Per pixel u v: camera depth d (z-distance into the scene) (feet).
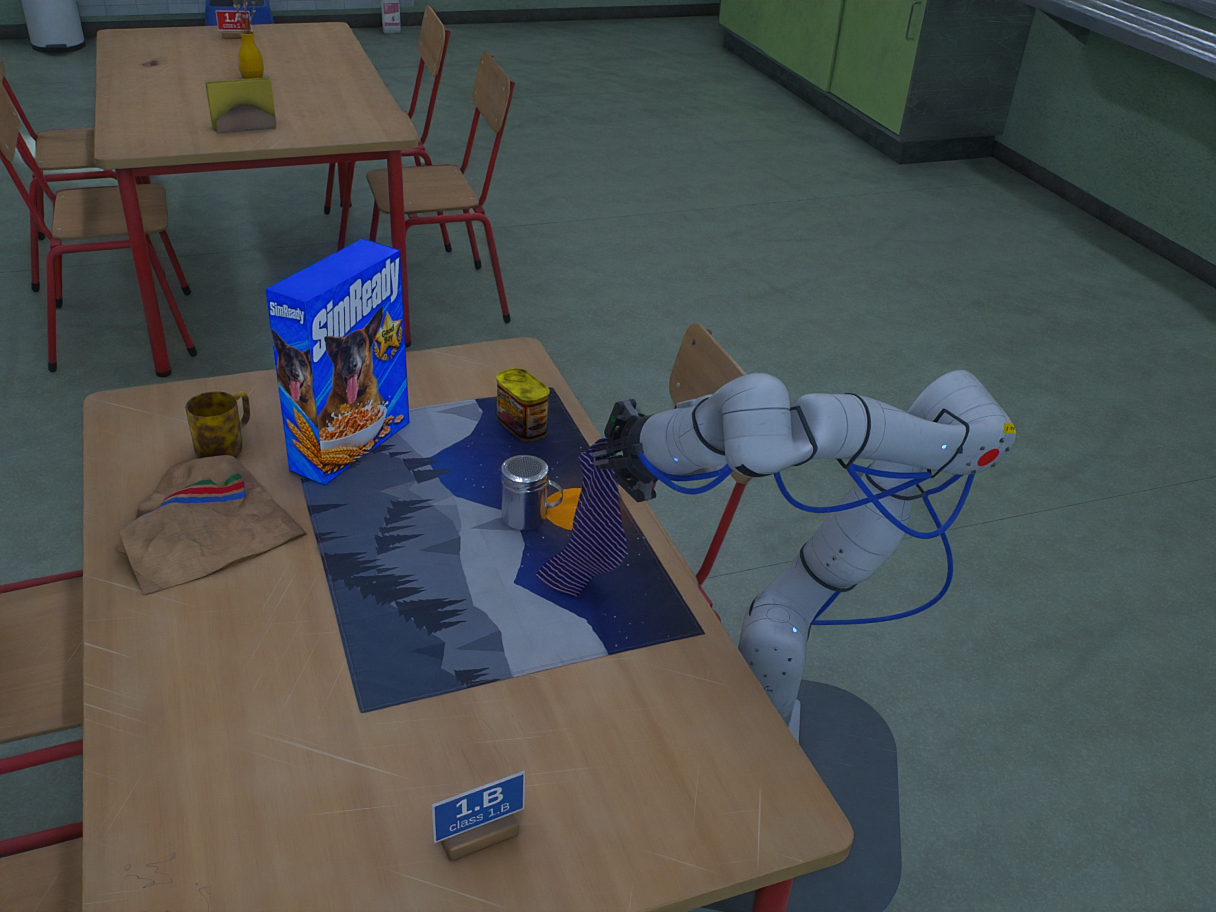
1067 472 9.907
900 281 12.907
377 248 5.581
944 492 9.557
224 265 12.291
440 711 4.499
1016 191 15.455
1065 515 9.383
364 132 9.871
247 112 9.662
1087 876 6.514
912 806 6.853
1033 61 15.497
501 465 5.894
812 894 5.195
